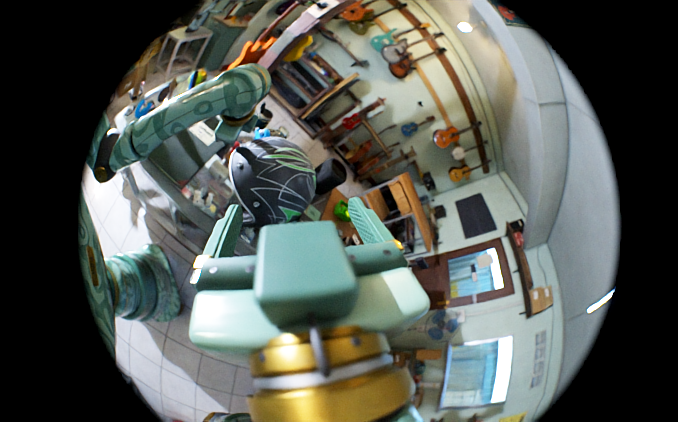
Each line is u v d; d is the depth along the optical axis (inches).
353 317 2.28
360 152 99.08
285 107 75.56
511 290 54.48
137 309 6.76
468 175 99.36
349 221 35.90
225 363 28.55
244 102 6.04
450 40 37.22
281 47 21.94
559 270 32.98
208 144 14.69
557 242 35.66
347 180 108.80
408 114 85.55
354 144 109.18
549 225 39.89
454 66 50.80
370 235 5.14
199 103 4.46
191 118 4.81
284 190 13.48
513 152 63.45
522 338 35.48
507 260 64.29
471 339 55.67
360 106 87.94
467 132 81.75
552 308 29.29
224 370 27.01
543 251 47.67
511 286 55.56
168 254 26.94
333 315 2.07
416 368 52.50
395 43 47.70
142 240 20.15
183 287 28.33
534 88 11.09
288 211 15.25
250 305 2.11
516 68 11.96
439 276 90.53
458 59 45.88
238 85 5.04
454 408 34.34
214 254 3.29
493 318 54.01
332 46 56.70
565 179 21.97
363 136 104.87
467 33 23.87
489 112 64.17
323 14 14.56
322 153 95.50
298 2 10.41
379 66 64.49
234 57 41.23
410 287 2.84
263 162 11.86
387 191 120.30
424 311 2.58
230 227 4.29
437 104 74.12
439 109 76.25
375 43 49.95
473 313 63.14
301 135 84.60
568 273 24.33
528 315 37.78
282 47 21.97
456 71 52.94
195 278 2.52
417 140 98.19
